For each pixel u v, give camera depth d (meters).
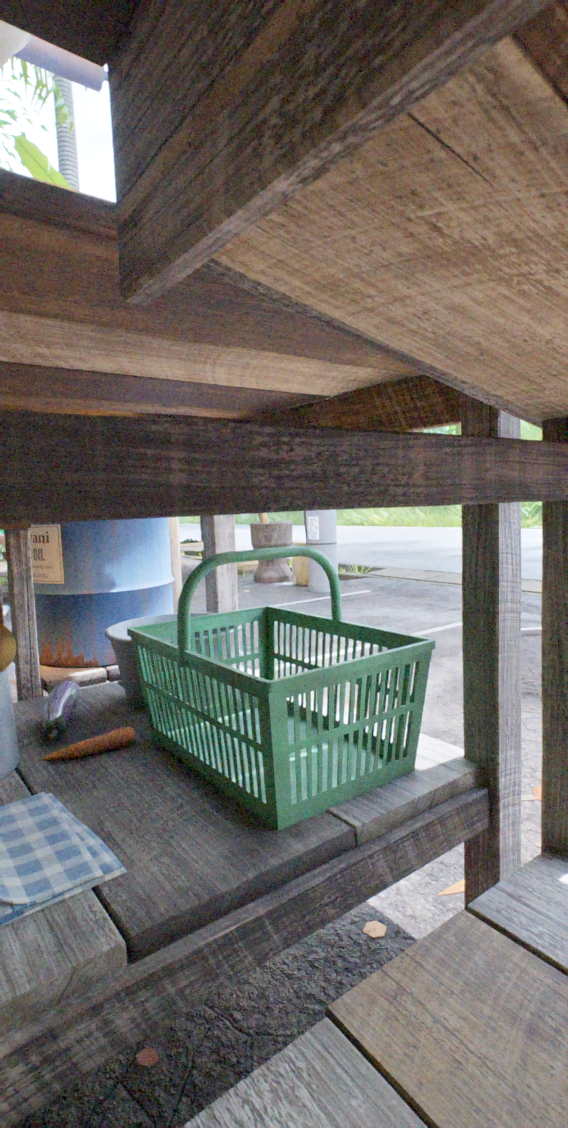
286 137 0.227
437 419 0.829
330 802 0.654
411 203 0.307
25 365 0.724
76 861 0.558
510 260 0.347
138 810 0.663
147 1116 0.582
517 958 0.509
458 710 1.655
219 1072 0.622
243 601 3.682
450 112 0.247
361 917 0.841
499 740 0.728
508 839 0.751
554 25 0.207
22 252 0.411
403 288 0.395
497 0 0.159
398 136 0.263
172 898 0.511
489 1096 0.396
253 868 0.550
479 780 0.743
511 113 0.244
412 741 0.728
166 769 0.766
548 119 0.245
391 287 0.396
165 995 0.473
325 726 0.877
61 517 0.293
